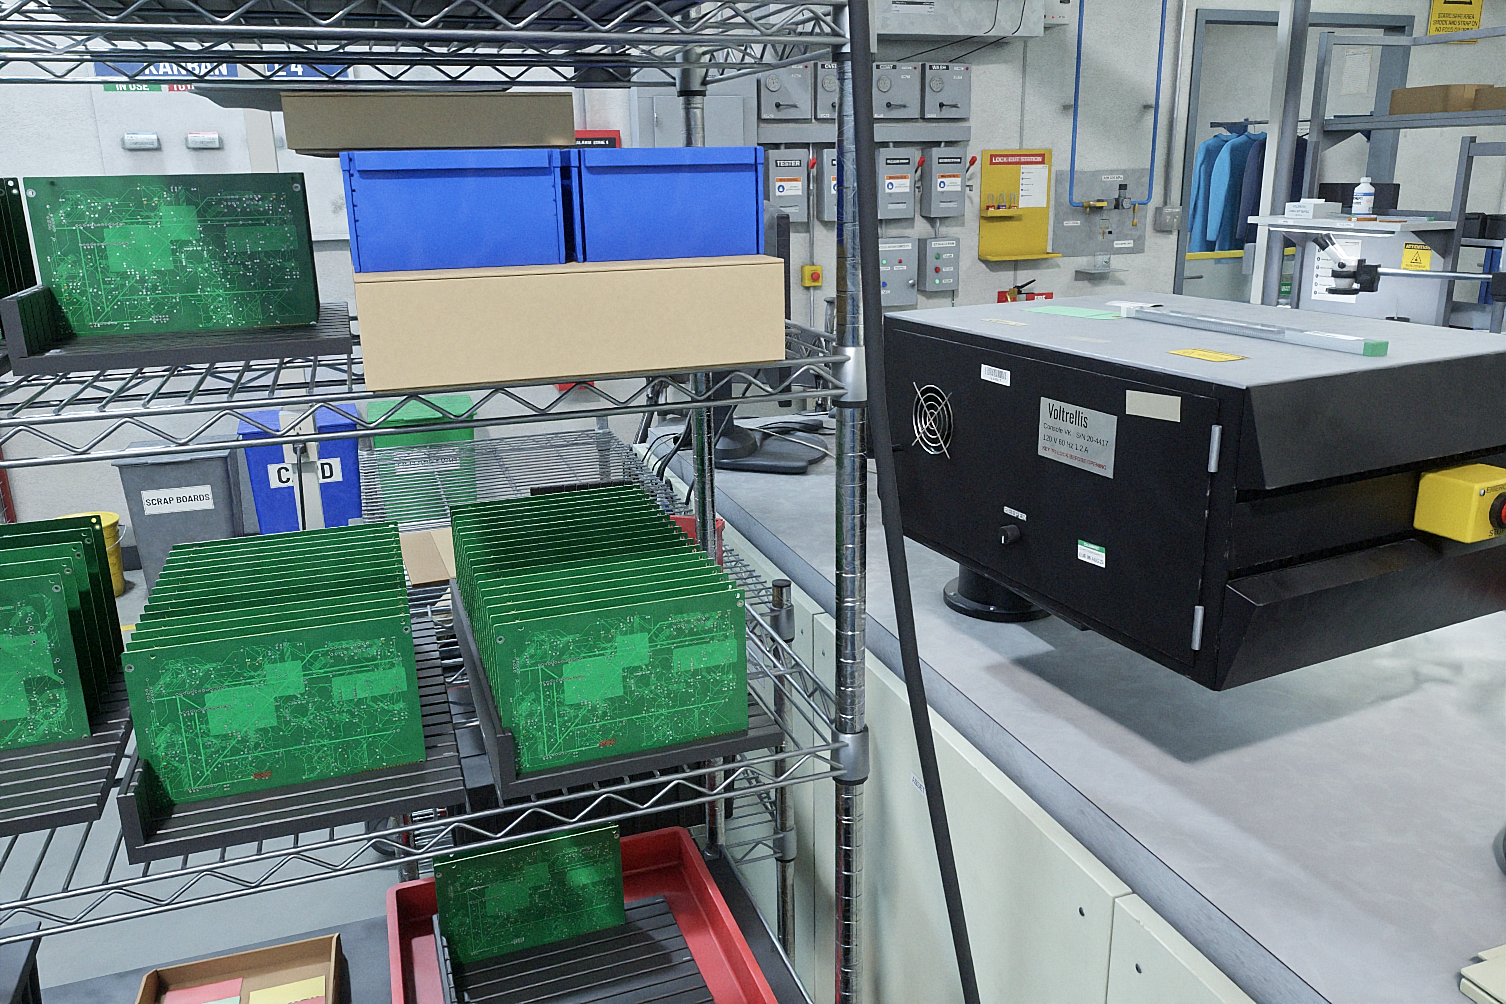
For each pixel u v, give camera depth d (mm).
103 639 1070
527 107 828
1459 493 944
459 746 1548
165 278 928
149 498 4118
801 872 1761
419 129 811
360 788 872
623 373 782
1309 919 873
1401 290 3864
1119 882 990
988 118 5283
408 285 716
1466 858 945
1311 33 7583
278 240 950
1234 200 7774
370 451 2359
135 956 2295
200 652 835
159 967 1265
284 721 868
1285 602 900
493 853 1220
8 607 917
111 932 2369
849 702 959
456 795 871
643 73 4572
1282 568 930
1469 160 3577
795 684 1133
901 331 1264
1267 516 903
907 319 1256
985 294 5512
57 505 4395
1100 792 1052
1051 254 5430
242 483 4599
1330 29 7436
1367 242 3973
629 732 916
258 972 1249
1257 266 4469
